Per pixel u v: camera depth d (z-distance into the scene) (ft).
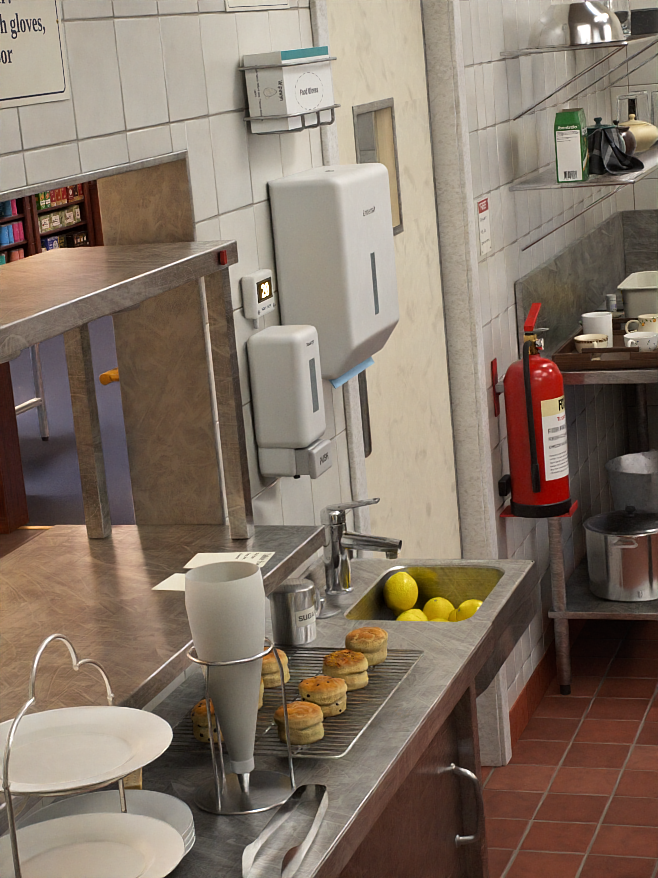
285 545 9.051
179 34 9.099
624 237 20.505
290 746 7.572
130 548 9.246
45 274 8.243
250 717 7.483
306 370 9.851
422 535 13.699
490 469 14.746
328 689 8.204
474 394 14.480
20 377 35.493
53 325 7.163
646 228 20.406
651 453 18.383
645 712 16.042
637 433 20.769
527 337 14.862
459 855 9.546
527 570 10.855
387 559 11.304
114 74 8.397
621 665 17.222
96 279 7.902
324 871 6.973
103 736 5.959
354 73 12.301
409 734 8.095
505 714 15.121
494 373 15.035
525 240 16.235
